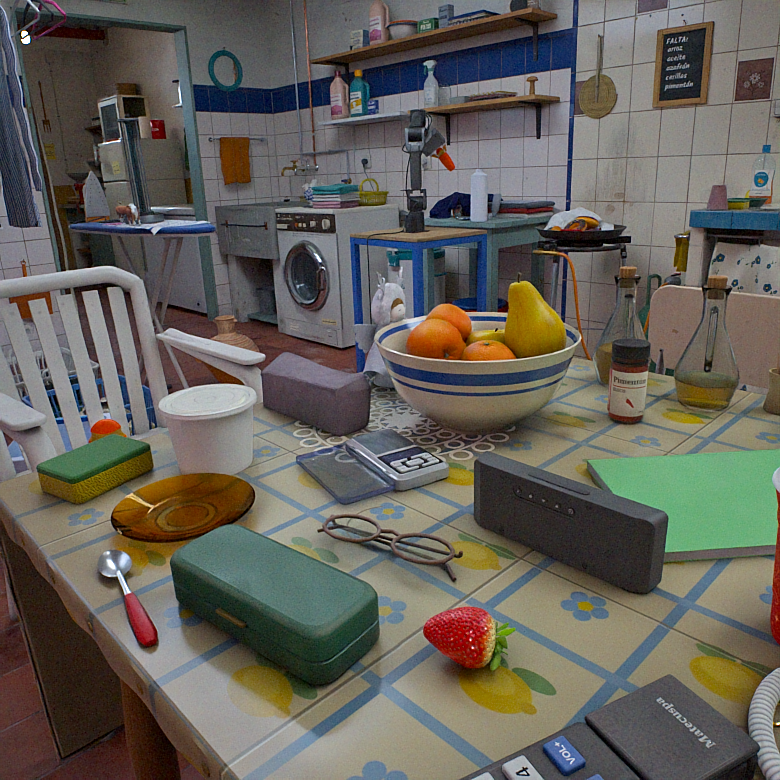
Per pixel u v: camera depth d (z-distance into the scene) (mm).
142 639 426
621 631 425
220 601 425
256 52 4700
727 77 2651
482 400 679
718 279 759
